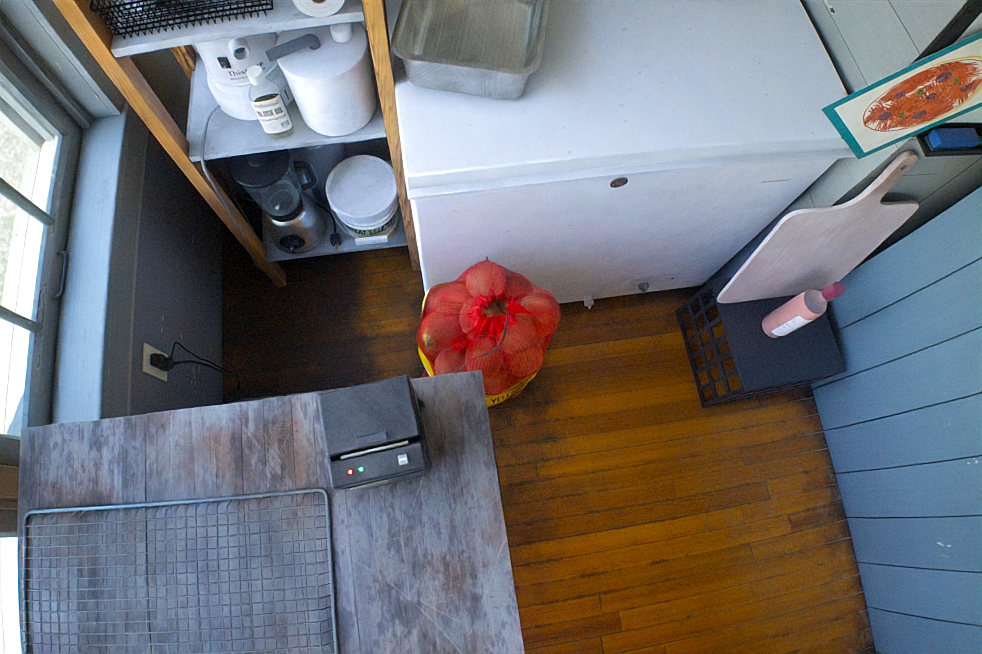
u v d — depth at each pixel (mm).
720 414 1707
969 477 1144
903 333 1325
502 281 1202
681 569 1560
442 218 1123
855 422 1542
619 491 1626
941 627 1222
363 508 782
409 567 759
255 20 836
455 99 1008
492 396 1291
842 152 1052
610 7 1096
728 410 1711
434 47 1046
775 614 1521
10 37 908
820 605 1529
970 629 1118
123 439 801
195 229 1626
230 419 816
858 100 800
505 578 758
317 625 731
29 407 947
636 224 1284
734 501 1624
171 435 805
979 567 1108
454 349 1247
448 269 1375
